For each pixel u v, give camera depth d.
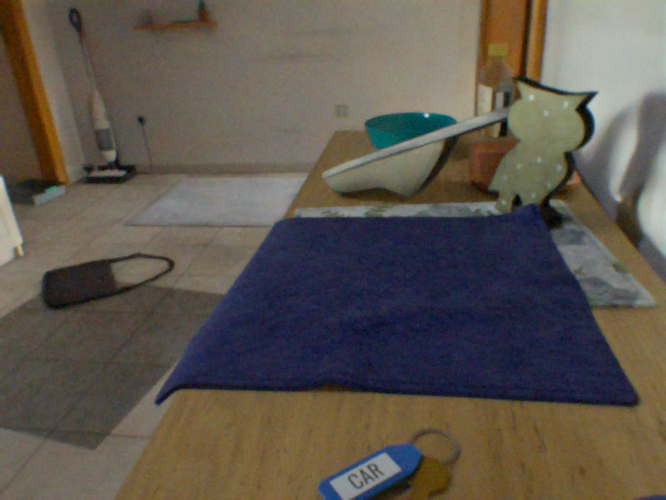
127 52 3.747
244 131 3.864
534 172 0.568
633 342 0.395
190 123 3.897
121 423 1.660
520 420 0.331
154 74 3.784
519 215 0.586
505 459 0.304
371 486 0.284
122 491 0.299
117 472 1.486
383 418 0.339
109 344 2.052
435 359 0.383
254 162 3.951
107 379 1.860
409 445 0.308
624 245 0.538
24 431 1.652
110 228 3.128
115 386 1.823
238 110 3.805
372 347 0.400
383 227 0.592
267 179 3.788
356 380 0.361
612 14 0.668
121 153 4.075
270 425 0.339
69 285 2.435
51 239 3.026
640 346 0.390
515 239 0.546
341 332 0.413
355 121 3.719
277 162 3.922
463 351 0.389
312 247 0.555
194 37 3.638
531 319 0.419
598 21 0.720
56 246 2.932
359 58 3.542
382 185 0.670
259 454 0.318
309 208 0.669
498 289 0.454
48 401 1.772
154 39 3.679
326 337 0.409
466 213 0.626
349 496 0.279
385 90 3.603
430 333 0.410
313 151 3.852
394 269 0.502
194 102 3.827
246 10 3.518
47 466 1.520
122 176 3.934
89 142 4.075
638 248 0.580
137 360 1.950
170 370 1.886
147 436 1.603
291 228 0.603
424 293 0.458
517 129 0.572
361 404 0.352
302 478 0.300
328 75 3.616
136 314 2.240
